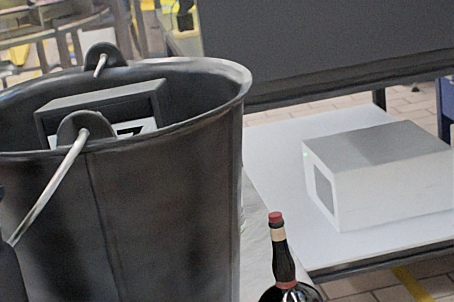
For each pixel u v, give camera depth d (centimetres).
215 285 75.1
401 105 421.3
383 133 255.9
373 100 352.0
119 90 77.8
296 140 320.2
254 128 342.9
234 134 72.5
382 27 198.9
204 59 85.9
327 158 241.5
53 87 87.9
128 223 66.7
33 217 62.7
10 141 84.2
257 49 194.1
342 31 197.1
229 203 73.9
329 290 250.4
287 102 201.7
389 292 244.2
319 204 253.0
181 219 68.9
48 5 336.5
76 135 61.7
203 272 73.1
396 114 408.1
